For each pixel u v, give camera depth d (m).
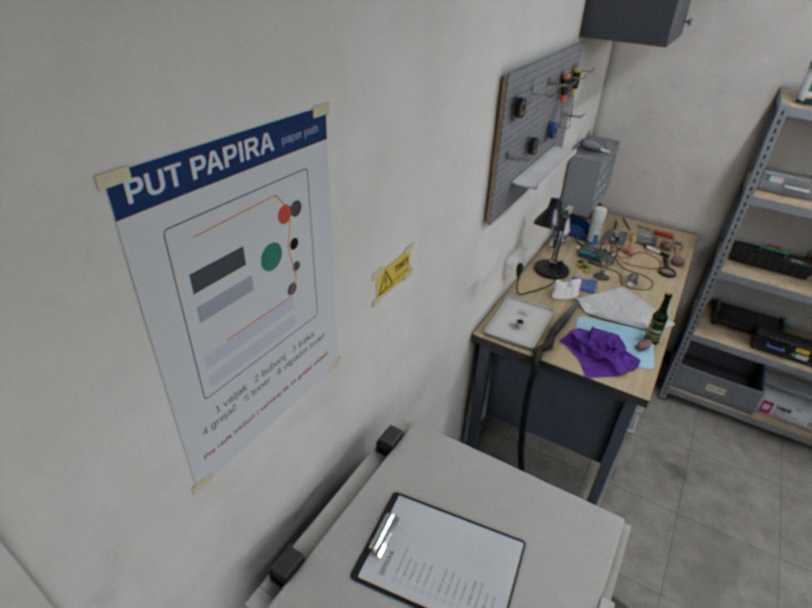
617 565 1.132
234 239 0.824
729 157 2.651
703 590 2.176
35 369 0.610
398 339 1.512
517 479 1.275
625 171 2.957
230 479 1.021
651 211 2.990
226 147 0.751
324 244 1.041
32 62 0.506
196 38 0.654
